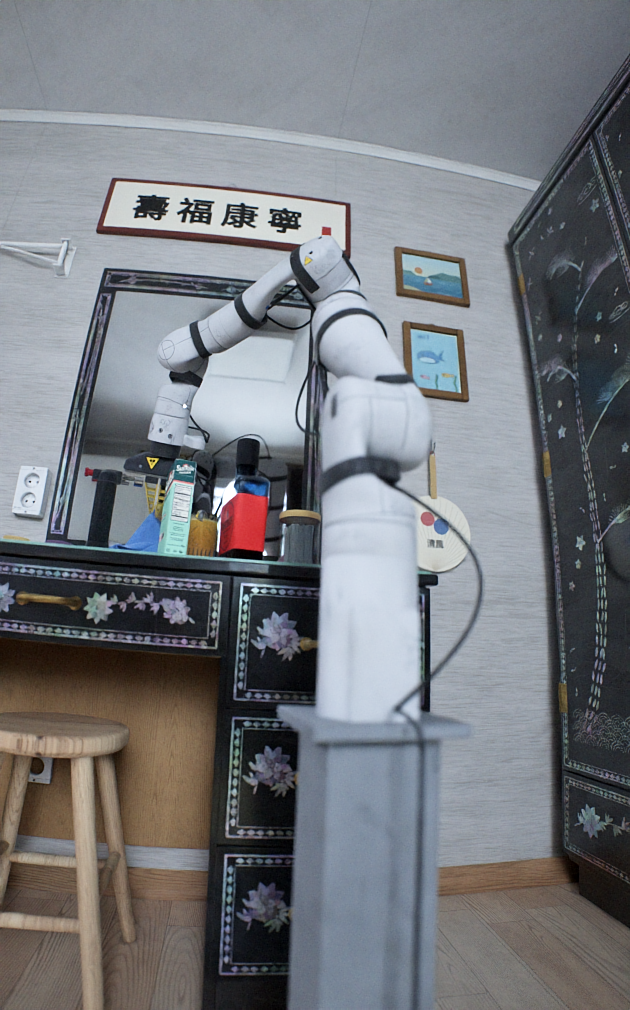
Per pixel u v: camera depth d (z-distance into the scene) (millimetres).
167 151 1590
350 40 1334
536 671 1262
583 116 1489
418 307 1530
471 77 1413
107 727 830
